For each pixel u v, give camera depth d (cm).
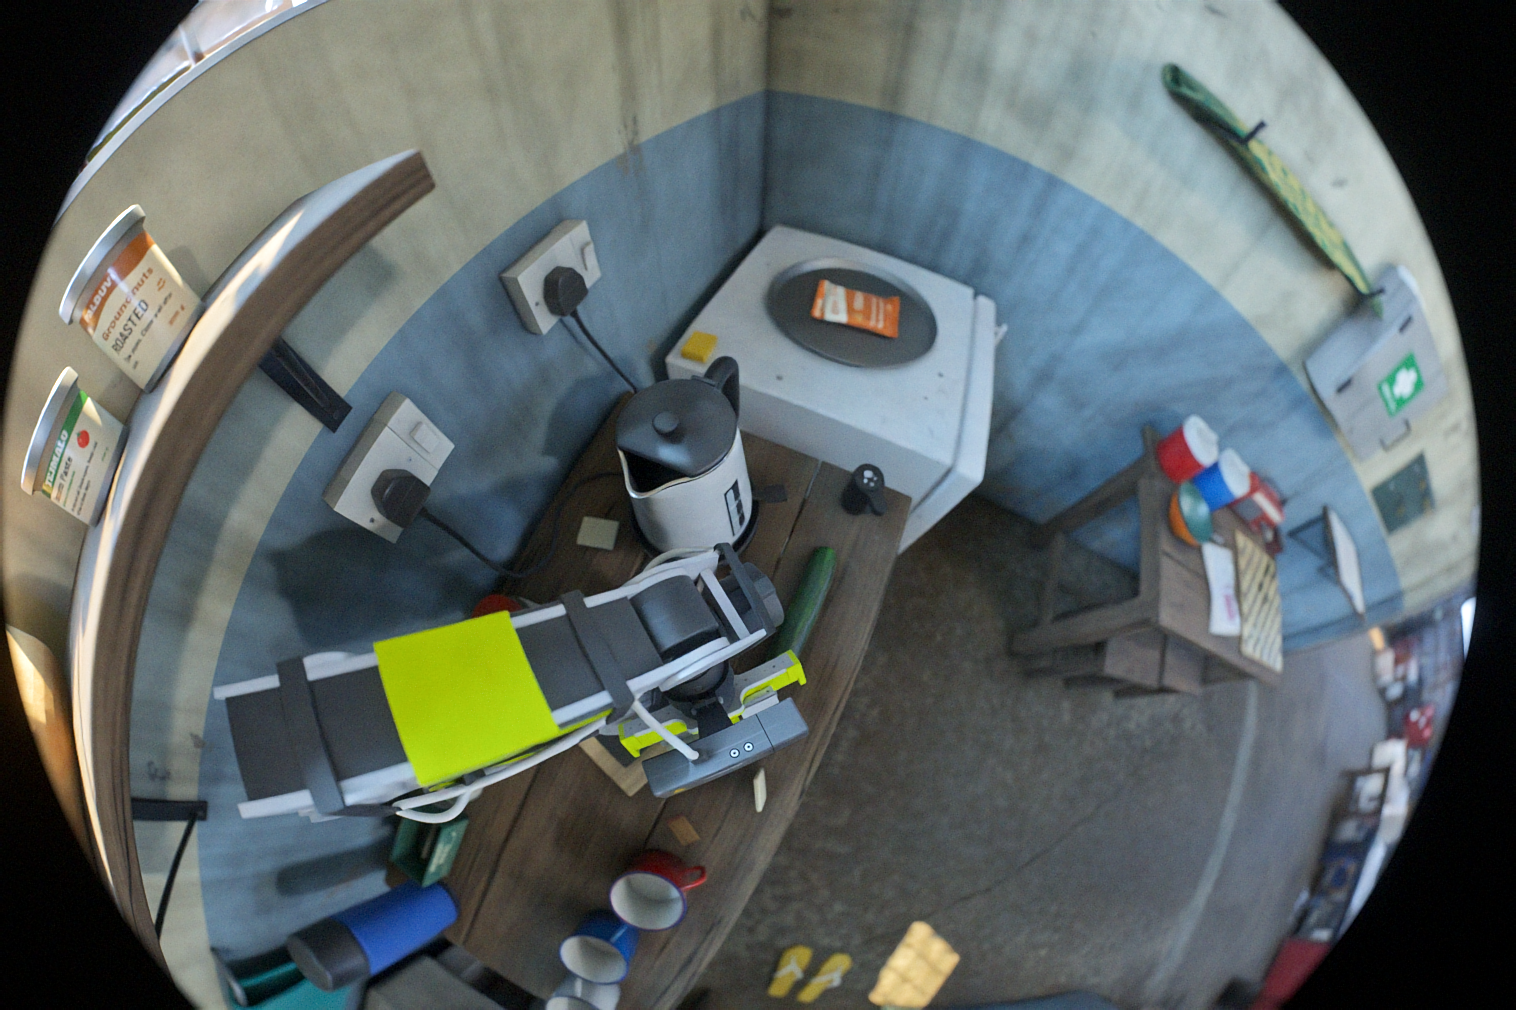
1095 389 85.5
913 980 75.2
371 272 21.4
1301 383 34.3
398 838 32.1
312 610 25.4
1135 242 48.7
